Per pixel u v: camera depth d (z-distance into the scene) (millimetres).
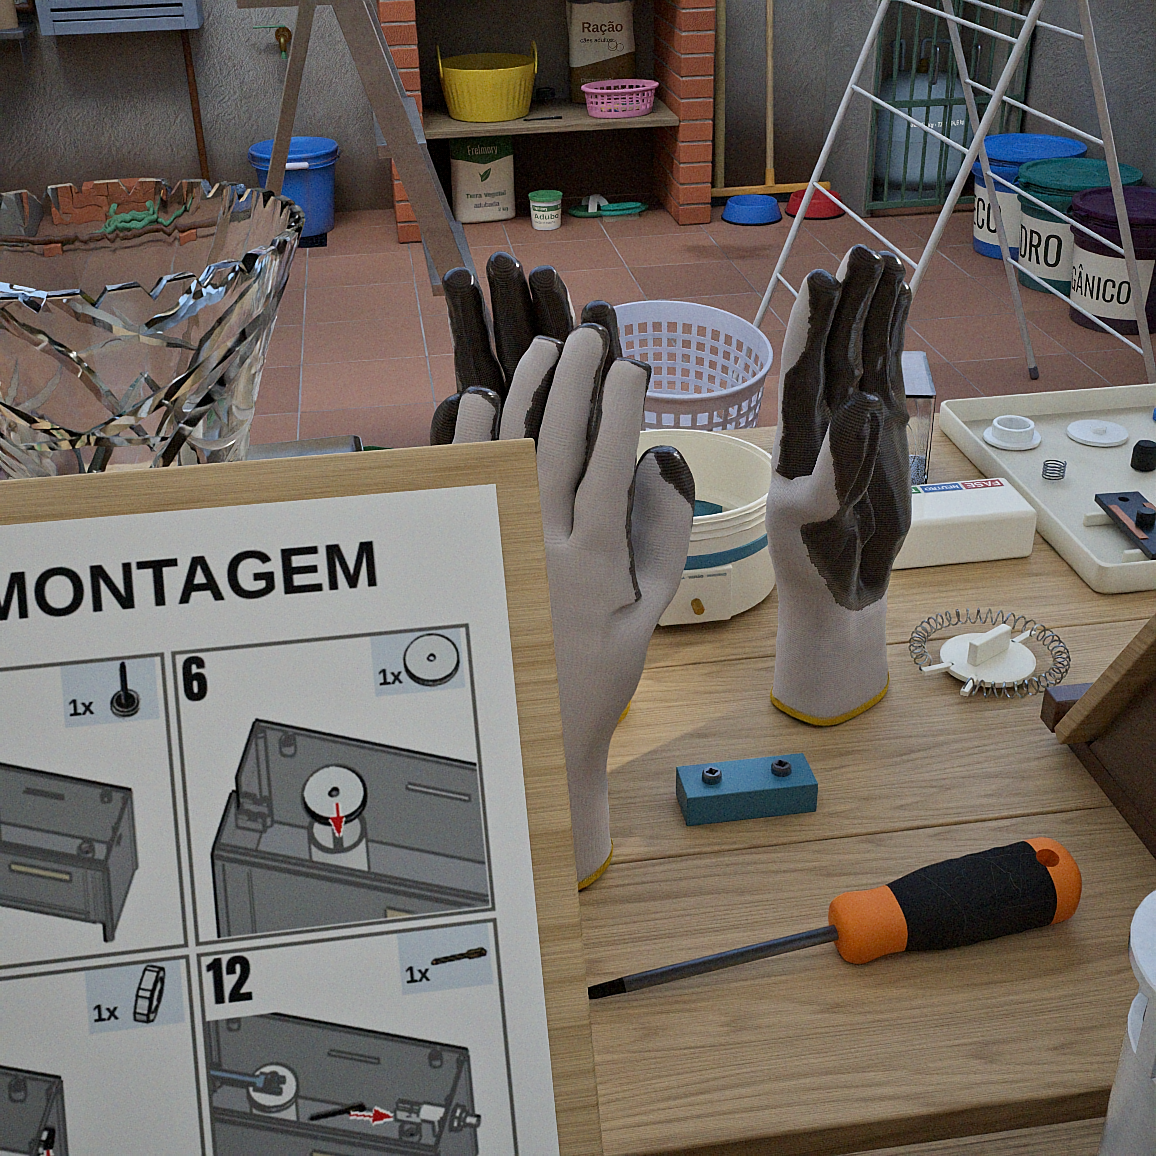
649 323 2988
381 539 323
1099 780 658
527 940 321
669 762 683
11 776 311
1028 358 3218
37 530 314
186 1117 310
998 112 4455
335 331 3644
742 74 4644
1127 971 558
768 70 4499
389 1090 315
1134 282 2481
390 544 323
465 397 533
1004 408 1023
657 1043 532
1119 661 604
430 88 4524
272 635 319
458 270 603
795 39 4616
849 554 646
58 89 4367
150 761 314
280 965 314
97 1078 309
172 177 4538
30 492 315
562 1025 321
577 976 322
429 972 318
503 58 4436
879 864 616
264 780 316
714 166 4772
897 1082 513
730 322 2896
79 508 316
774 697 715
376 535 322
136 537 317
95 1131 308
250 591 319
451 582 324
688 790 638
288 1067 313
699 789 638
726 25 4564
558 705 325
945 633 779
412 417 3136
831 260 4075
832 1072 518
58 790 311
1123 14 3775
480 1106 317
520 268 593
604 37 4395
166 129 4467
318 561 321
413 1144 315
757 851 625
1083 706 640
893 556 681
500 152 4427
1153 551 822
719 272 4001
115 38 4323
